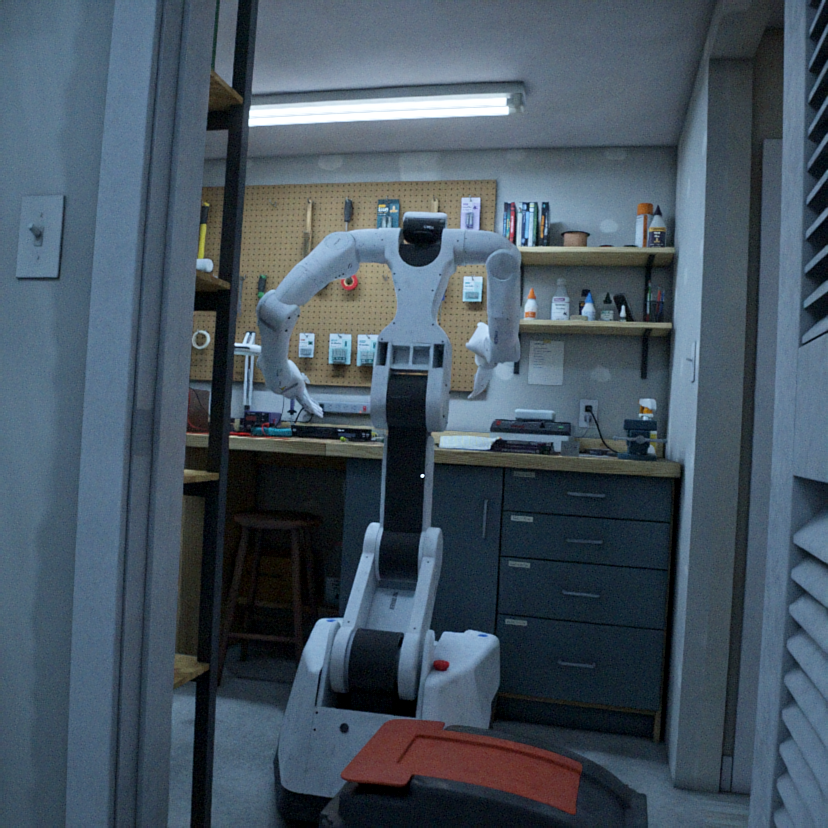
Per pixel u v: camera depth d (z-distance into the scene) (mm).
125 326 986
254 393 3450
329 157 3401
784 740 703
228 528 3171
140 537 1018
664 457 3038
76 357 1022
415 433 2089
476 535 2546
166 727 1100
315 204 3384
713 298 2114
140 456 1010
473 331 3205
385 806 981
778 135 2113
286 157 3449
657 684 2400
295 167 3438
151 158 1004
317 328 3364
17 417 1042
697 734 2088
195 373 3495
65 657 1014
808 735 625
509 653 2510
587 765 1109
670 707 2321
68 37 1043
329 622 2259
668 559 2425
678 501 2455
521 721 2556
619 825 1000
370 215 3324
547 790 1009
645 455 2425
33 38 1057
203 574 1448
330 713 1779
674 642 2331
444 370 2060
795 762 653
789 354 747
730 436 2093
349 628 1867
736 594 2105
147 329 1011
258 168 3479
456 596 2556
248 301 3444
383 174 3341
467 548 2552
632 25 2167
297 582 2750
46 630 1022
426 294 2116
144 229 1001
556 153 3170
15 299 1048
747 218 2098
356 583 1993
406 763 1055
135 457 999
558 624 2476
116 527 980
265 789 1976
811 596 679
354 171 3372
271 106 2796
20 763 1026
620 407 3083
